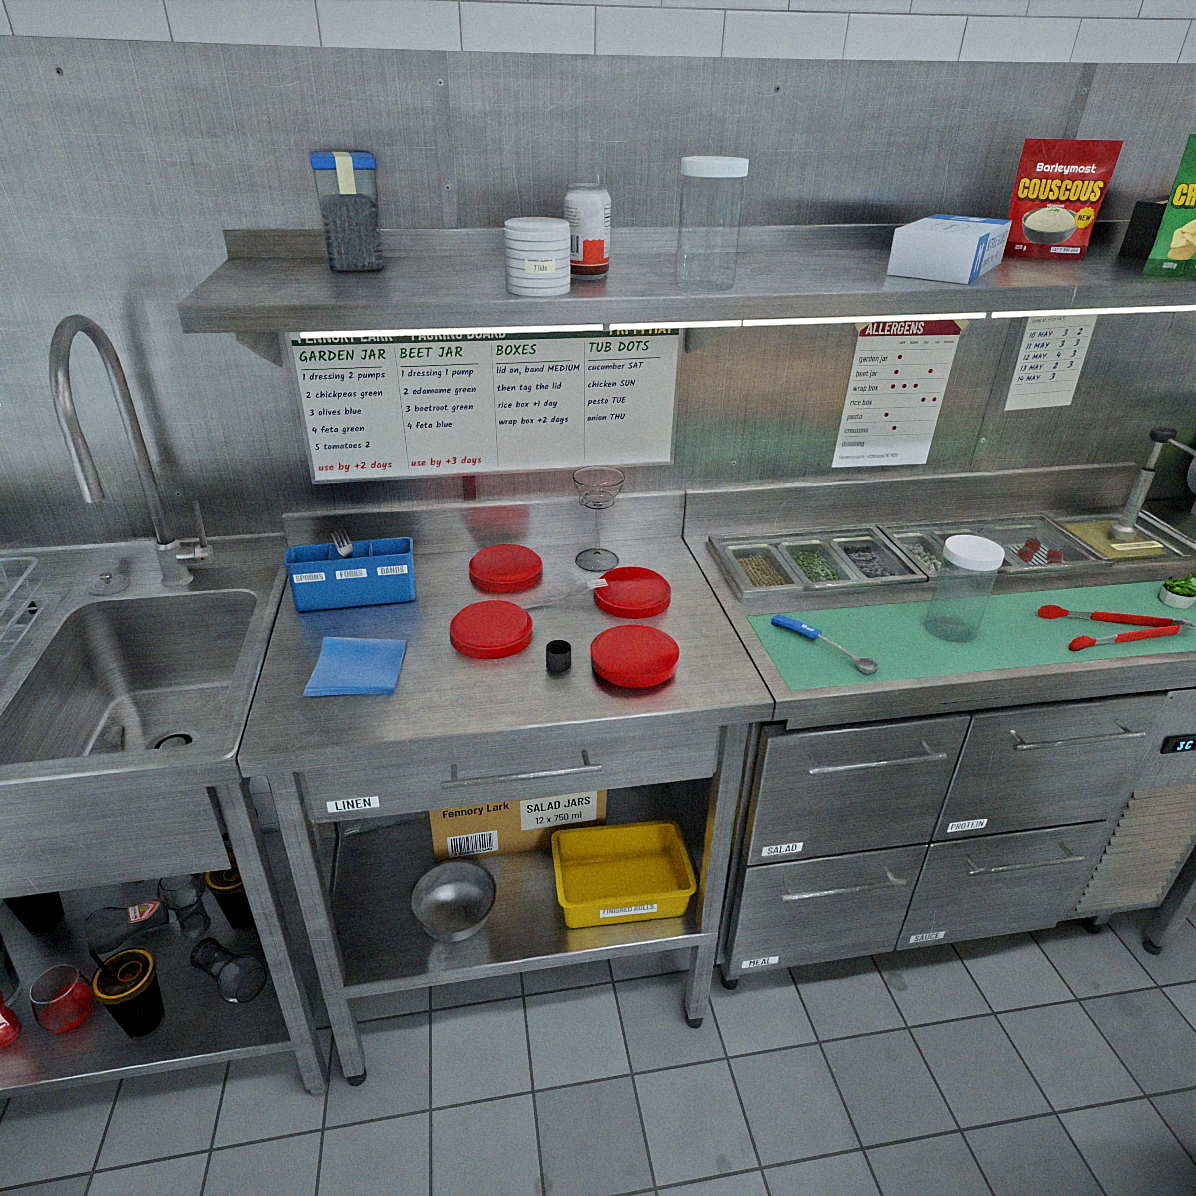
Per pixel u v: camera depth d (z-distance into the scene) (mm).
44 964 1629
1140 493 1606
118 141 1201
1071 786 1525
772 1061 1684
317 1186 1486
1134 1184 1514
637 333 1465
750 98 1312
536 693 1250
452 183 1299
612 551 1634
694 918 1598
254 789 1877
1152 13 1357
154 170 1226
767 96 1315
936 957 1891
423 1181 1494
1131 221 1400
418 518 1570
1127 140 1451
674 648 1303
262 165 1245
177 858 1207
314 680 1257
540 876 1676
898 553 1593
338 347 1390
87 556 1501
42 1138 1549
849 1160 1534
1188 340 1681
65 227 1244
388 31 1192
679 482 1648
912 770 1426
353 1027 1537
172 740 1439
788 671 1307
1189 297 1255
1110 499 1837
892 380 1609
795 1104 1615
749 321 1209
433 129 1259
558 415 1519
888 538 1653
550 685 1267
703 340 1387
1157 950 1904
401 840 1750
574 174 1324
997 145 1416
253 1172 1504
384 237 1313
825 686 1277
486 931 1566
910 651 1359
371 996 1789
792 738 1334
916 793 1460
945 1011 1782
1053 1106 1623
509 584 1489
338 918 1586
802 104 1330
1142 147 1462
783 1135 1568
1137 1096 1643
